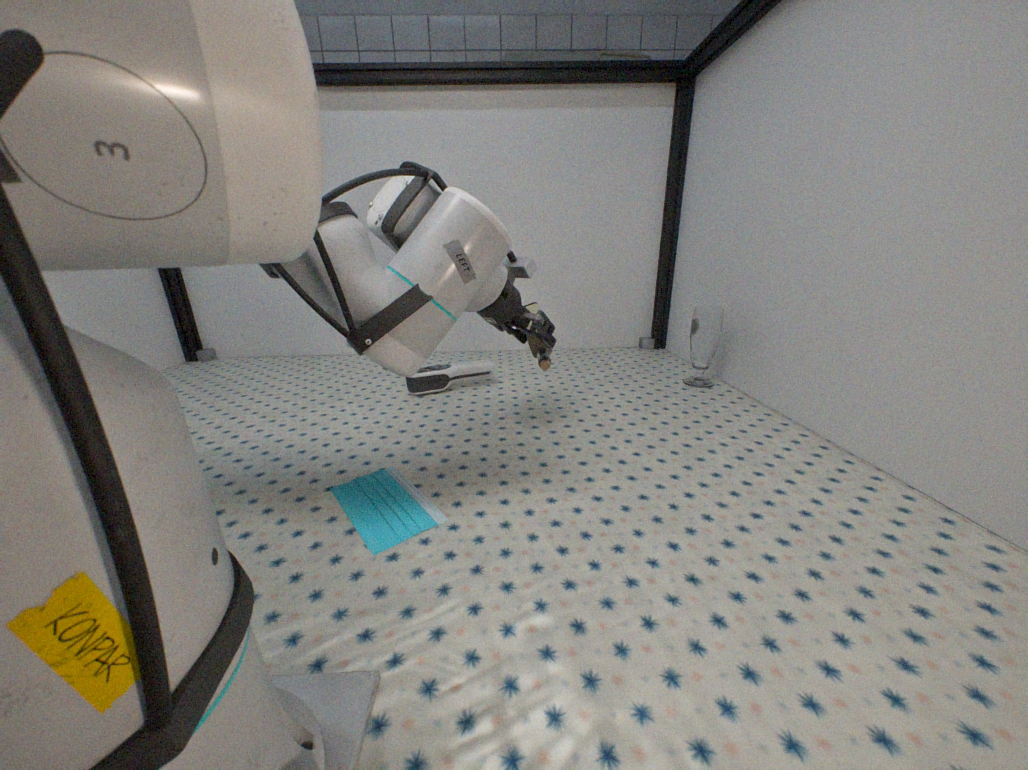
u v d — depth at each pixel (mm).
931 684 299
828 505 508
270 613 371
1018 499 431
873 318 591
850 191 623
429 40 1638
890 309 565
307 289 416
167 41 110
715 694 295
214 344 1318
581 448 669
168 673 153
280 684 298
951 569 404
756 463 611
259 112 129
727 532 464
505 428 752
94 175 113
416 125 1130
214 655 169
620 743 267
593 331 1346
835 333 658
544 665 319
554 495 541
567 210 1218
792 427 731
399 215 449
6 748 119
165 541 151
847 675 306
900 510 496
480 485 569
